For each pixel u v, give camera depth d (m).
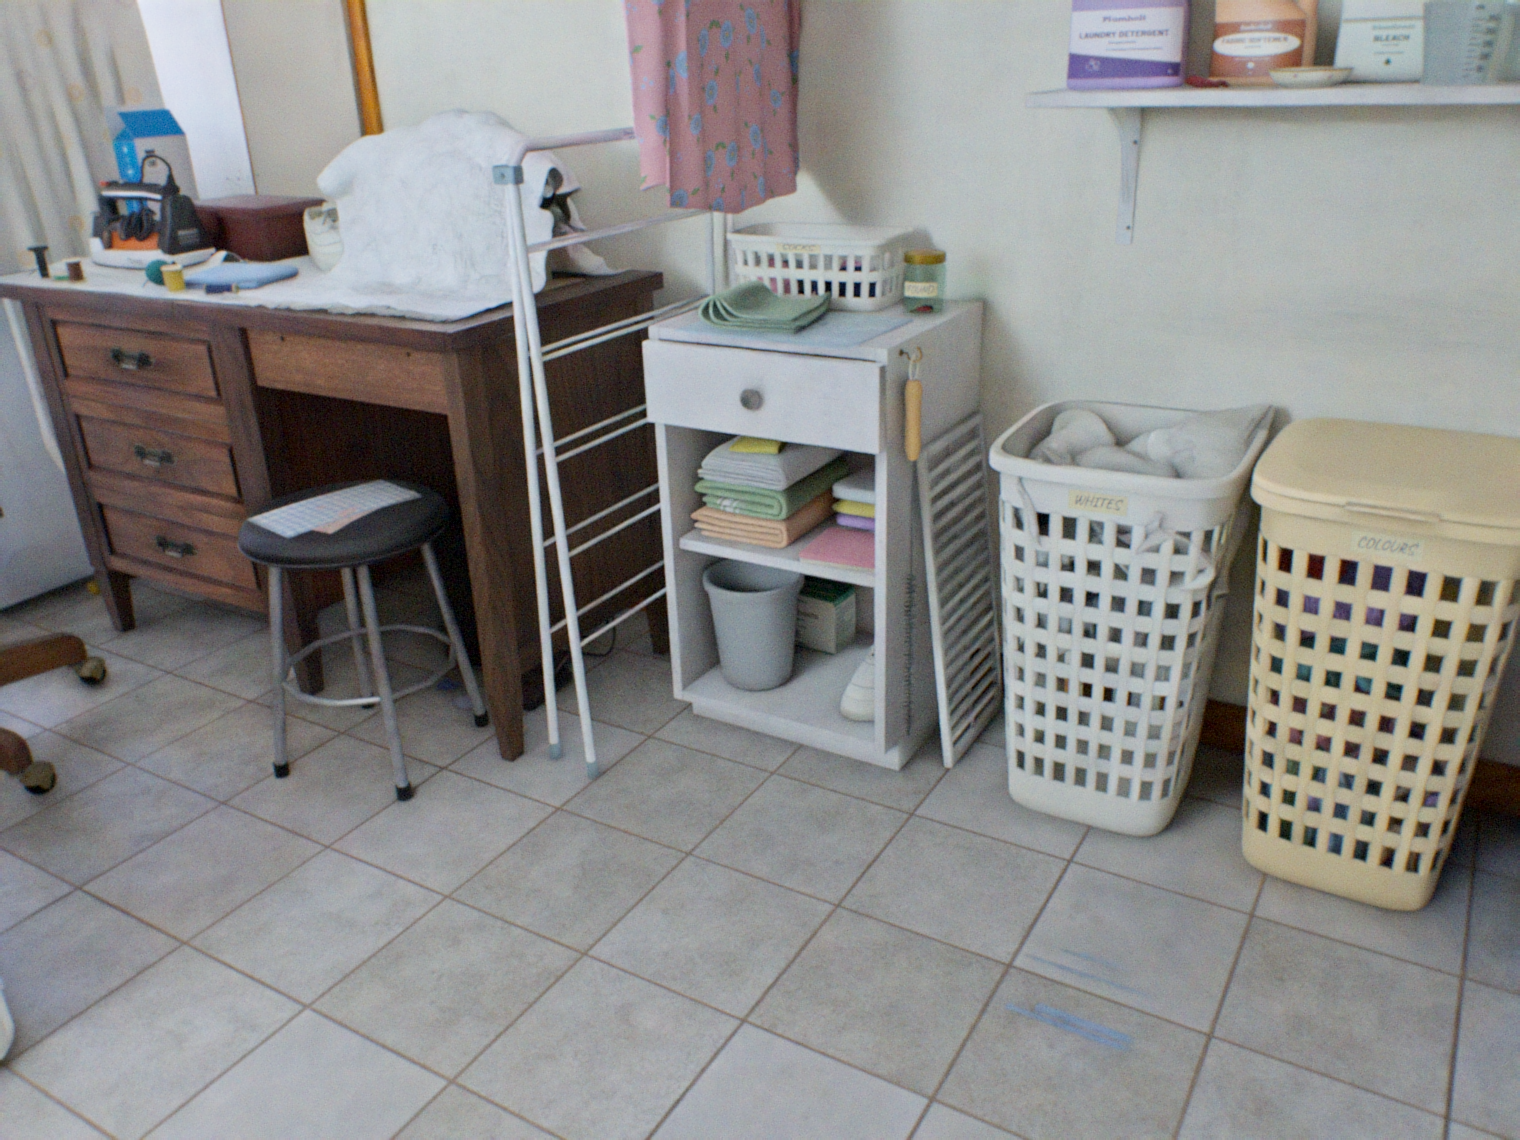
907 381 1.751
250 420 2.125
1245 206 1.753
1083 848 1.816
